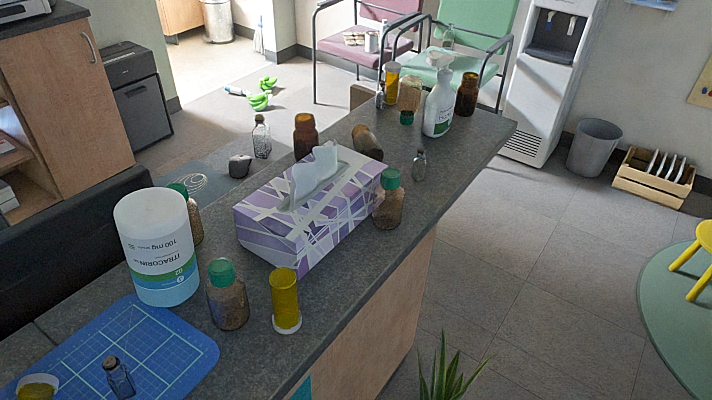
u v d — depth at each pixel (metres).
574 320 1.917
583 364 1.763
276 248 0.649
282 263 0.661
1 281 0.616
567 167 2.762
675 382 1.718
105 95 2.218
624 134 2.699
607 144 2.531
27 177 2.368
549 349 1.808
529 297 2.002
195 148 2.791
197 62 3.730
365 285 0.657
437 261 2.147
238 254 0.694
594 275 2.112
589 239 2.294
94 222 0.691
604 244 2.270
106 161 2.361
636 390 1.689
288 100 3.291
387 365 1.489
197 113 3.110
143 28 2.701
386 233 0.740
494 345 1.814
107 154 2.350
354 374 1.222
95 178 2.348
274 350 0.573
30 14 1.850
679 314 1.952
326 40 2.961
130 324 0.591
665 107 2.504
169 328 0.588
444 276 2.078
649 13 2.332
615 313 1.952
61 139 2.129
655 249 2.255
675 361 1.779
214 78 3.520
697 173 2.578
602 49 2.539
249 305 0.624
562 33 2.364
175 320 0.598
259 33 3.772
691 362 1.778
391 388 1.664
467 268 2.119
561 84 2.392
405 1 2.942
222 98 3.282
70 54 2.015
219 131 2.946
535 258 2.182
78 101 2.124
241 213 0.657
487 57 2.392
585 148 2.593
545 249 2.230
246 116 3.101
